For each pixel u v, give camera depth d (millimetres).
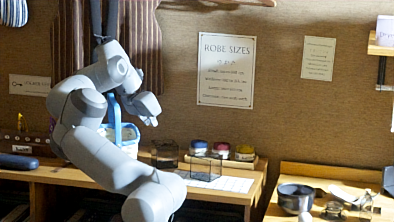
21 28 3320
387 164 3177
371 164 3188
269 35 3142
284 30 3127
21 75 3366
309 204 2844
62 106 2584
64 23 3200
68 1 3171
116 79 2890
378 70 3092
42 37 3313
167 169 3092
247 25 3149
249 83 3199
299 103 3183
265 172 3214
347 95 3142
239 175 3061
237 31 3161
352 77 3122
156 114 2980
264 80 3187
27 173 3004
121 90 3000
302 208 2834
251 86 3200
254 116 3229
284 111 3202
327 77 3138
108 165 2416
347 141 3184
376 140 3162
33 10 3293
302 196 2818
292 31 3122
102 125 3149
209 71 3217
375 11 3049
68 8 3176
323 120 3182
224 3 3145
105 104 2531
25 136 3165
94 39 3175
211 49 3195
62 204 3311
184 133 3298
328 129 3187
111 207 3299
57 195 3248
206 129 3277
